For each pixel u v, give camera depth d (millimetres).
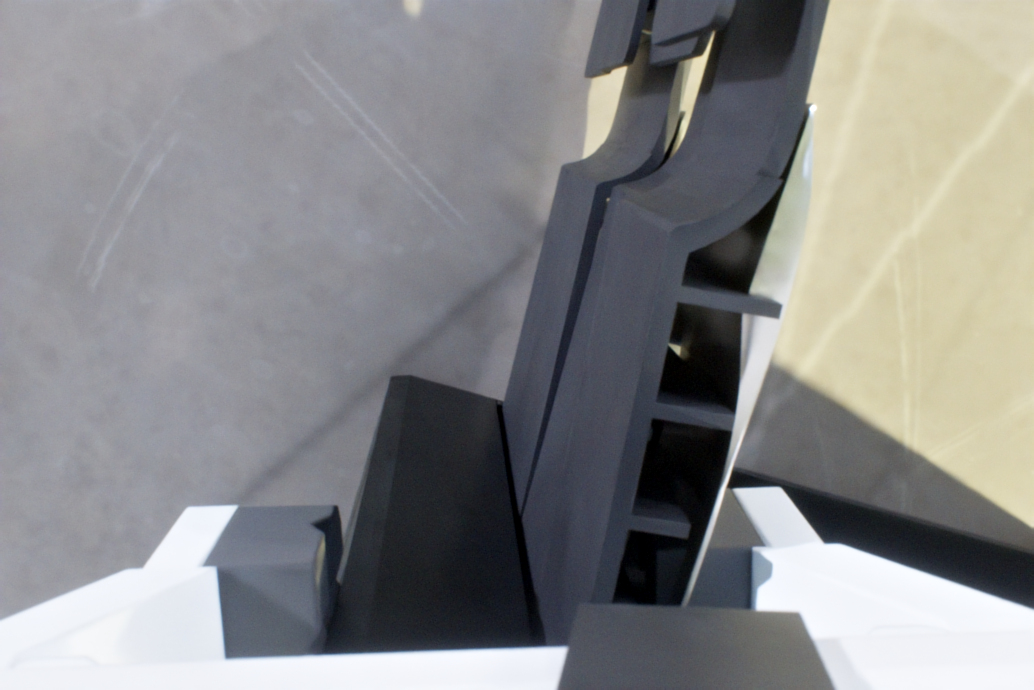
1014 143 199
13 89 187
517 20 190
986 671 56
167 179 192
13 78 187
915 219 200
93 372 198
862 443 209
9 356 197
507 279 199
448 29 189
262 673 58
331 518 104
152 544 205
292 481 204
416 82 191
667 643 57
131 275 195
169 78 188
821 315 203
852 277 202
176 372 199
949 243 202
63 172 191
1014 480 212
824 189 198
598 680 51
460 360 201
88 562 205
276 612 94
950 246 202
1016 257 203
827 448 209
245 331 198
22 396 198
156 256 194
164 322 197
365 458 204
